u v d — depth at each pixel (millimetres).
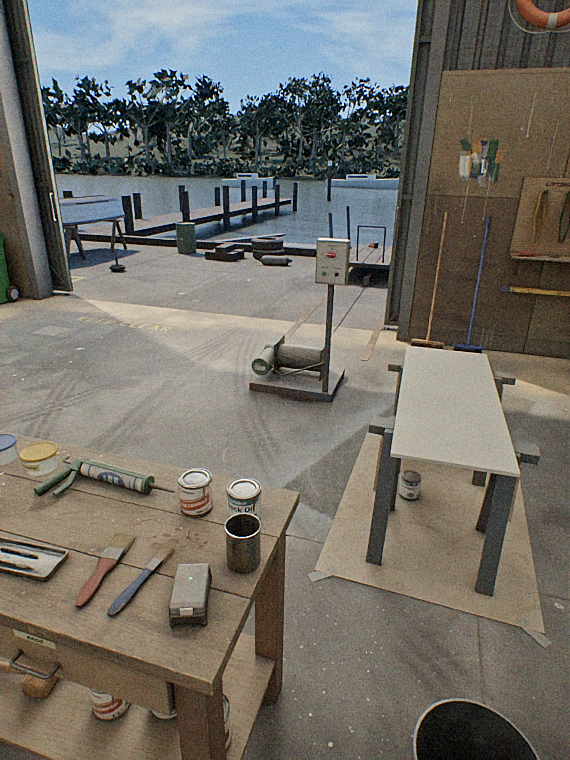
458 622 1967
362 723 1604
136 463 1523
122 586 1080
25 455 1446
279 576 1437
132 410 3595
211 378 4155
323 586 2123
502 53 4172
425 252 4728
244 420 3485
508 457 1916
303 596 2072
